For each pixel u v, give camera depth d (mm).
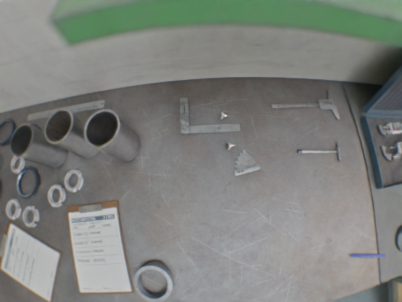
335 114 502
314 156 477
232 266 407
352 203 447
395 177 458
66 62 371
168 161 464
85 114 490
